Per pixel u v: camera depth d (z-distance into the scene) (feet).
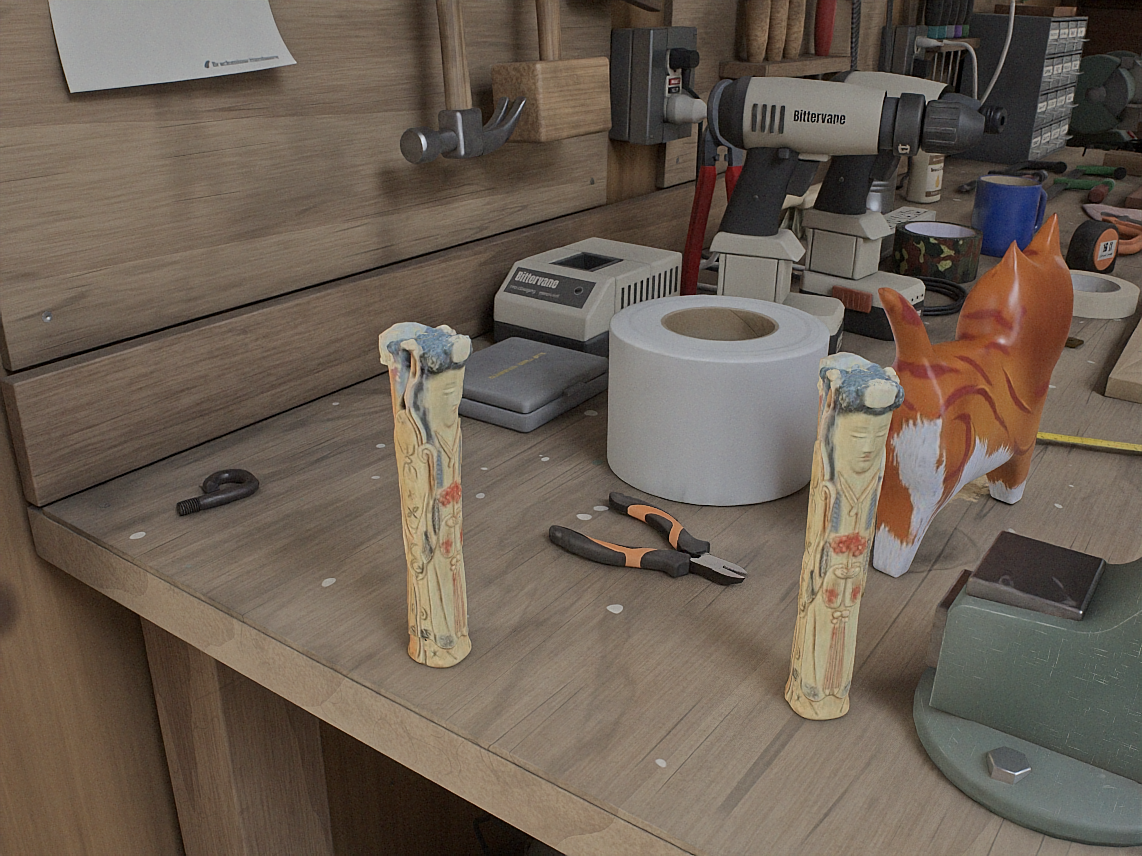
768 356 2.218
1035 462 2.583
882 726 1.651
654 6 3.641
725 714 1.674
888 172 3.346
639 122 3.797
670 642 1.855
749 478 2.309
